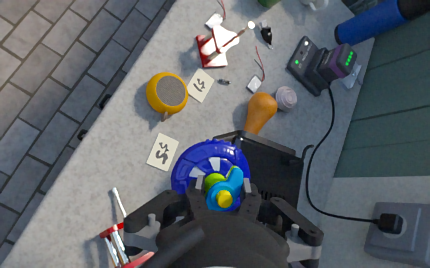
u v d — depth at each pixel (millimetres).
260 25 741
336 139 844
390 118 790
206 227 150
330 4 909
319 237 194
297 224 208
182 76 633
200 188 258
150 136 583
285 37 797
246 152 516
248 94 714
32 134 1178
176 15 645
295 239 203
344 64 723
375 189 699
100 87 1328
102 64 1344
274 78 760
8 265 448
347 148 855
